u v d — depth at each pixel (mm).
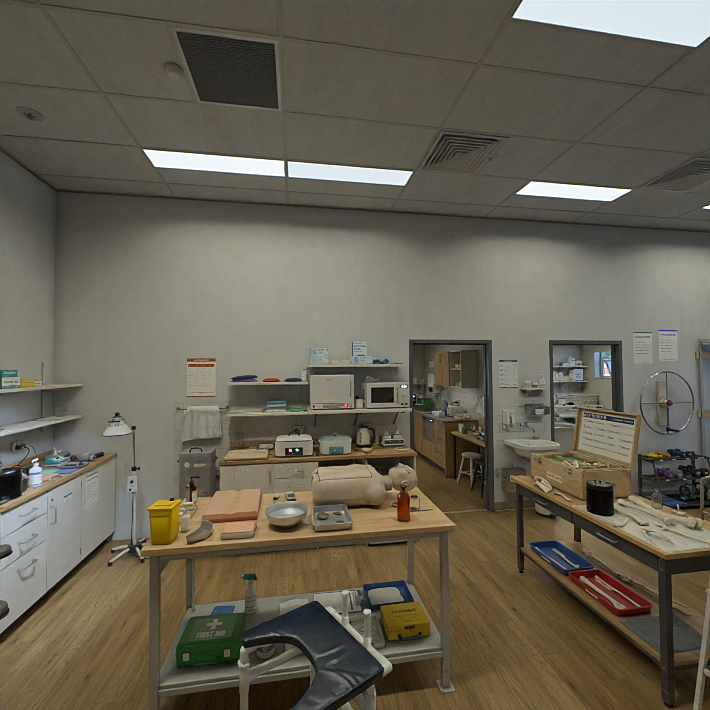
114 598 2800
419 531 1957
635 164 3353
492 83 2380
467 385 5893
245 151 3108
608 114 2682
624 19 1939
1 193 3053
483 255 4499
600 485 2387
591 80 2357
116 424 3116
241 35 2021
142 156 3170
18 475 2457
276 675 1853
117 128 2800
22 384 3006
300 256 4136
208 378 3938
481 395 5820
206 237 3977
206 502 2352
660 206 4245
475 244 4485
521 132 2881
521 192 3861
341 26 1975
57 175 3462
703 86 2420
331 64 2222
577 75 2321
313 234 4166
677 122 2778
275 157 3200
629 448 2739
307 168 3366
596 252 4757
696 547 1922
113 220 3830
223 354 3973
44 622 2539
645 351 4836
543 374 4588
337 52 2138
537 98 2517
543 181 3642
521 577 3038
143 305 3856
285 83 2368
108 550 3542
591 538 3715
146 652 2264
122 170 3391
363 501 2228
